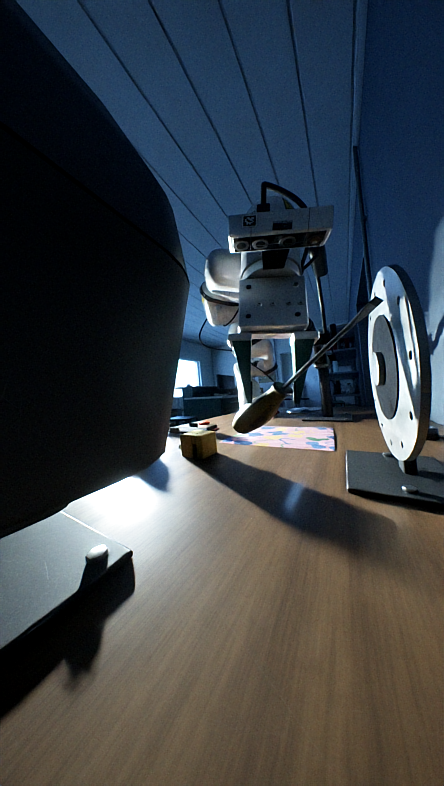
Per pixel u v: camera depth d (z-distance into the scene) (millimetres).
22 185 62
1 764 58
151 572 119
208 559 126
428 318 497
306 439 409
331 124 1033
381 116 690
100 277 83
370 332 298
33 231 65
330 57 823
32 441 69
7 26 64
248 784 53
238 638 85
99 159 85
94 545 137
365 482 205
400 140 552
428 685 69
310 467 264
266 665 76
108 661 79
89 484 85
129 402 99
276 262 215
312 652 79
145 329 103
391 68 561
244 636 85
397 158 587
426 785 52
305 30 758
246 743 59
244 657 78
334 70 857
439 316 443
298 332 223
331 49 804
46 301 69
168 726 63
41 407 70
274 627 88
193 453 330
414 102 453
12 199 61
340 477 230
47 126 69
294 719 63
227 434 506
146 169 110
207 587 108
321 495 194
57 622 95
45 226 67
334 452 320
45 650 84
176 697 69
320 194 1403
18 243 62
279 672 74
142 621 93
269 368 805
